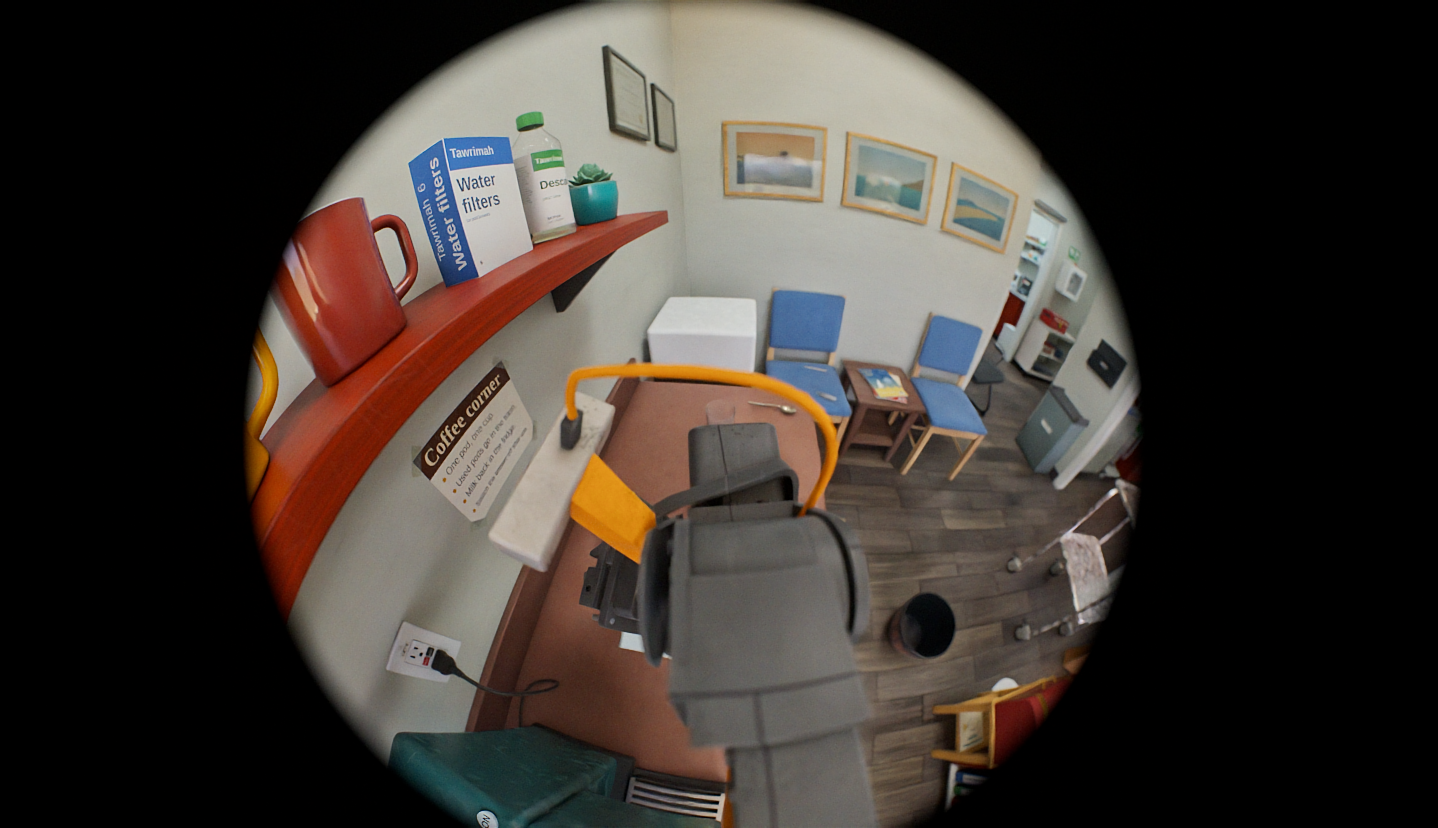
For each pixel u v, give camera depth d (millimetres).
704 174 1159
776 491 165
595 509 136
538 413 493
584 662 413
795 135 923
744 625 69
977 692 719
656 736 327
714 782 261
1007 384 2379
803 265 1428
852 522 1506
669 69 694
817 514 117
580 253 230
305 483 51
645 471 704
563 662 410
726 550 93
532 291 181
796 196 1151
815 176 1056
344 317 84
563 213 278
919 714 753
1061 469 1338
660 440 772
